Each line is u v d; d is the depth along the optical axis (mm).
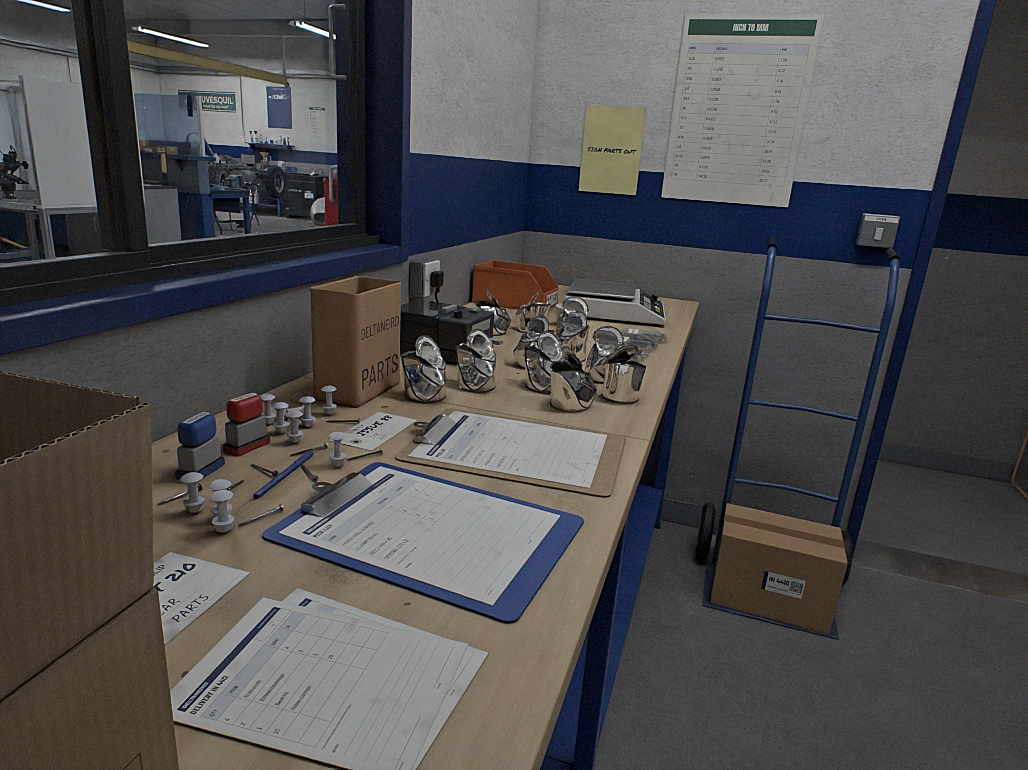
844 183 2119
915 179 2055
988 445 3203
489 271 2012
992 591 2308
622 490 910
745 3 2071
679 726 1652
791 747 1614
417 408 1156
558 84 2315
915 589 2295
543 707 534
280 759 472
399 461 950
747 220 2240
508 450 1001
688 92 2187
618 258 2413
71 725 339
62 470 299
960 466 3262
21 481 280
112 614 354
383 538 747
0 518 275
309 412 1038
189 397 1017
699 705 1723
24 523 287
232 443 932
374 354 1165
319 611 624
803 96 2086
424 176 1650
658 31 2170
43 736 323
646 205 2331
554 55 2293
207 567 679
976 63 1919
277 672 547
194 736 486
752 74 2114
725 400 2430
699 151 2225
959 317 3094
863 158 2083
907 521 2768
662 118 2238
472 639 605
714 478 2524
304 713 509
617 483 929
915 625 2103
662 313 1957
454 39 1689
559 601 667
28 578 296
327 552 716
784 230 2212
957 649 2005
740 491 2506
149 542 368
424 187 1659
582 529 804
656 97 2226
